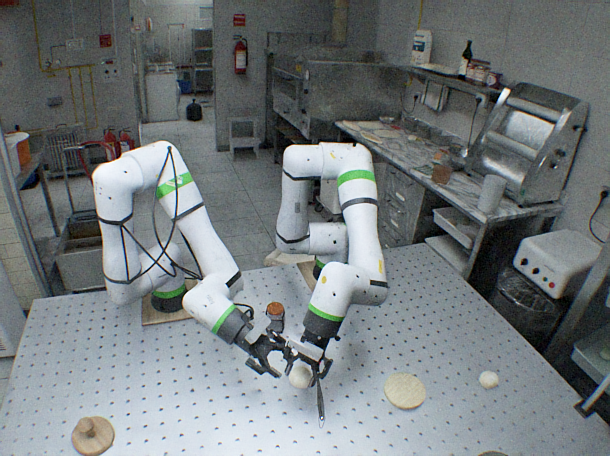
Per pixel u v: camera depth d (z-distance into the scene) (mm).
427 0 2905
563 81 1903
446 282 1630
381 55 3750
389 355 1254
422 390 1106
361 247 1056
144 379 1103
